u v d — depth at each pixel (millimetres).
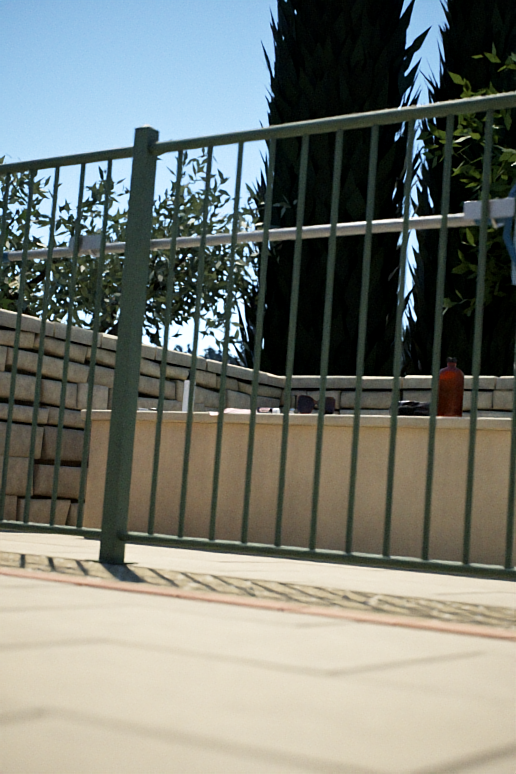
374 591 2770
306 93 10291
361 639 1675
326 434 4447
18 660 1237
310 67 10385
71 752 814
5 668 1174
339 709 1066
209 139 3154
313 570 3576
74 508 5765
